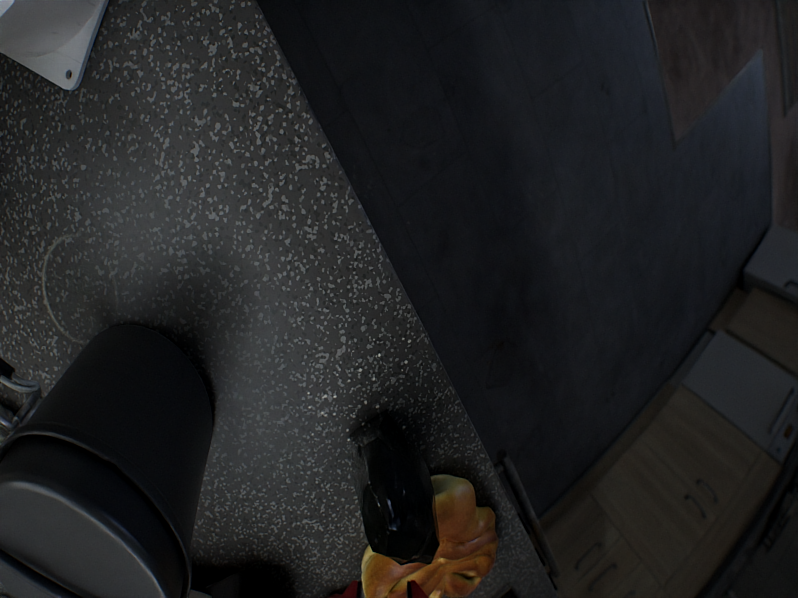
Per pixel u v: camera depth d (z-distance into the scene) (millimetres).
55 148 173
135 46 174
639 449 1767
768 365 1496
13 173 164
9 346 191
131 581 123
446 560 318
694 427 1625
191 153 205
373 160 1122
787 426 1245
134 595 126
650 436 1770
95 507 112
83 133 177
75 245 194
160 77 186
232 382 256
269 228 234
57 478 106
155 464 156
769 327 1607
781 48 1565
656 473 1622
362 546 342
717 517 1288
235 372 255
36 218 179
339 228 248
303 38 956
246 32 194
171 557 142
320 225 243
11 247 176
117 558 118
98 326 214
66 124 171
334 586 350
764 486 1190
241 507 289
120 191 196
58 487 105
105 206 195
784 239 1794
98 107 177
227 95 202
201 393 234
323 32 967
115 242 204
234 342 248
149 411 172
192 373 230
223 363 250
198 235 221
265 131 216
